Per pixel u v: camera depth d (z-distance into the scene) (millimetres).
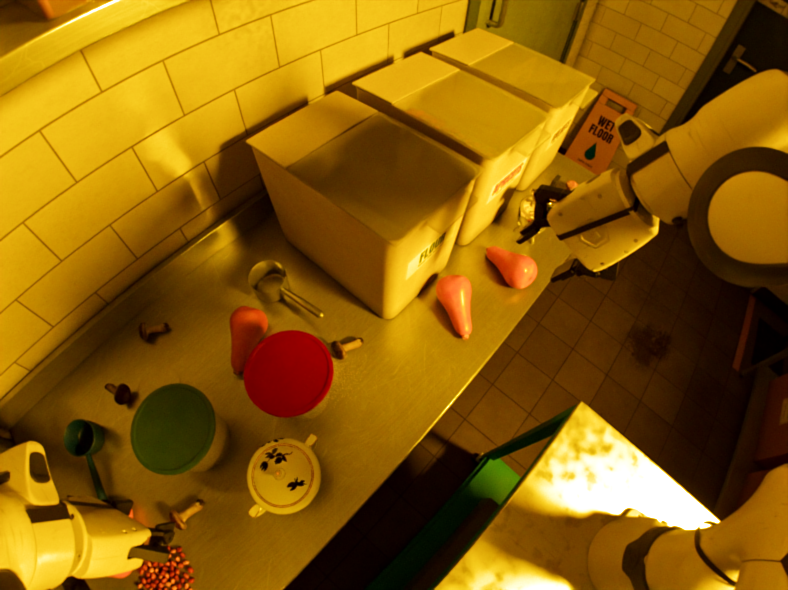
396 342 688
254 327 633
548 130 732
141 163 536
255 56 571
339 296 732
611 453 630
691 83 1486
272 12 536
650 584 398
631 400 1558
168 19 423
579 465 619
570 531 562
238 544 506
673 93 1587
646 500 585
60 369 596
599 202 387
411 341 690
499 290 754
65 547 232
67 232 496
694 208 240
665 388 1588
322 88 734
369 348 680
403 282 612
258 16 523
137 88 456
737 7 1115
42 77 344
